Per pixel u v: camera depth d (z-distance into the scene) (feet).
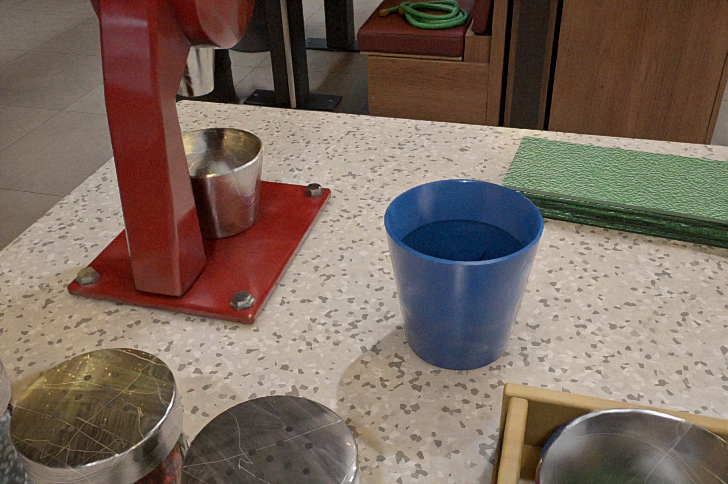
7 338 1.306
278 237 1.500
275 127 2.004
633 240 1.491
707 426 0.935
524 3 6.613
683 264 1.417
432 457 1.053
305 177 1.762
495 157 1.812
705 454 0.870
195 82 1.339
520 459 0.905
